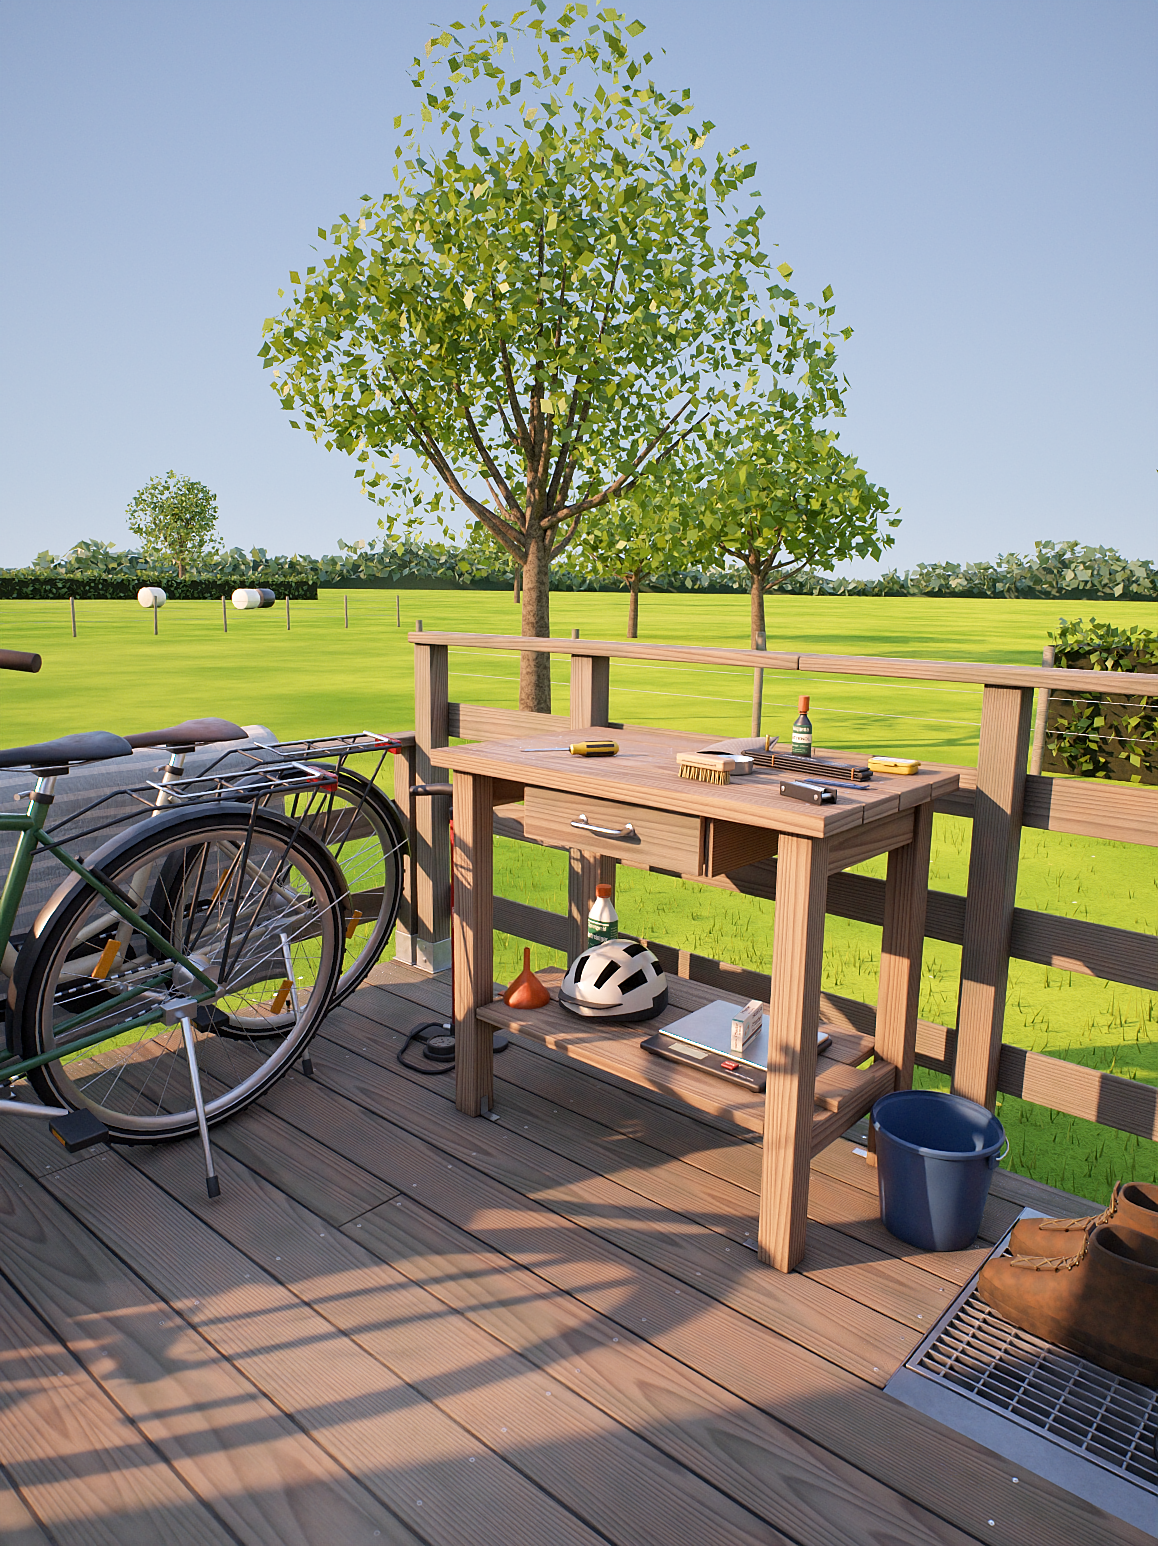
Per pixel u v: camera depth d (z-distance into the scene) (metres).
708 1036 2.006
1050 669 1.867
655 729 2.511
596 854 2.464
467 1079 2.239
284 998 2.250
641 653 2.398
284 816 2.120
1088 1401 1.484
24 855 1.746
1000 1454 1.379
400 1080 2.409
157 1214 1.882
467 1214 1.899
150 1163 2.047
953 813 2.046
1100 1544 1.246
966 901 1.981
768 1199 1.748
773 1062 1.708
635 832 1.843
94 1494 1.297
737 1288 1.707
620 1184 2.007
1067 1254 1.691
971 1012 2.000
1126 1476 1.342
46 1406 1.435
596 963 2.136
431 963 3.080
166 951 1.952
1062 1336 1.564
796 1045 1.674
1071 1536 1.257
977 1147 1.900
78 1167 2.028
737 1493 1.315
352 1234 1.834
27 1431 1.392
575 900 2.662
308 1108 2.274
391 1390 1.478
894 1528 1.267
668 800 1.747
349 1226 1.857
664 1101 2.328
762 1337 1.595
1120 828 1.846
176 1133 2.105
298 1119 2.227
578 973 2.152
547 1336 1.591
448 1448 1.379
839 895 2.236
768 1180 1.743
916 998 2.015
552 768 1.935
